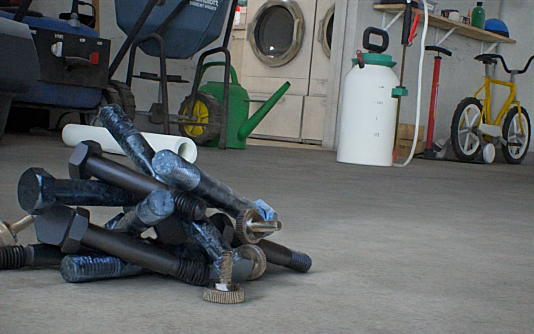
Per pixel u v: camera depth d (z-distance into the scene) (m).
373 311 0.428
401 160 3.925
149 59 3.775
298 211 0.929
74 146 2.042
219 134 3.226
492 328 0.414
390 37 5.191
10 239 0.485
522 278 0.588
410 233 0.811
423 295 0.486
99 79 2.596
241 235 0.481
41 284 0.418
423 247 0.711
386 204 1.149
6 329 0.328
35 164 1.296
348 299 0.453
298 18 6.434
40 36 2.425
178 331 0.350
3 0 2.803
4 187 0.891
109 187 0.467
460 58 5.864
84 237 0.430
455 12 5.434
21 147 1.789
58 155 1.611
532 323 0.435
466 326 0.413
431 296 0.485
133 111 2.810
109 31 3.595
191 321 0.370
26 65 1.794
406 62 5.354
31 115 2.894
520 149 5.948
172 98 3.901
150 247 0.441
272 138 6.614
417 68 5.459
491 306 0.472
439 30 5.617
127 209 0.534
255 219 0.483
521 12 6.132
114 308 0.381
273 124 6.569
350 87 2.746
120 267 0.445
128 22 2.877
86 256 0.433
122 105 2.796
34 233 0.585
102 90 2.708
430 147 4.824
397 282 0.523
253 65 6.772
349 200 1.159
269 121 6.596
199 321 0.371
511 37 6.176
